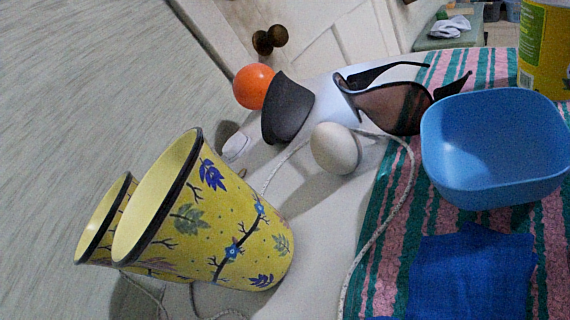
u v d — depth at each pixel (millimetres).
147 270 95
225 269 100
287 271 162
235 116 272
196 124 197
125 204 68
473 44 1056
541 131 183
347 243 173
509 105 179
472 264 151
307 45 401
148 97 111
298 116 220
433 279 148
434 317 146
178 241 65
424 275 149
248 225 110
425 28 1143
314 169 204
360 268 161
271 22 269
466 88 235
